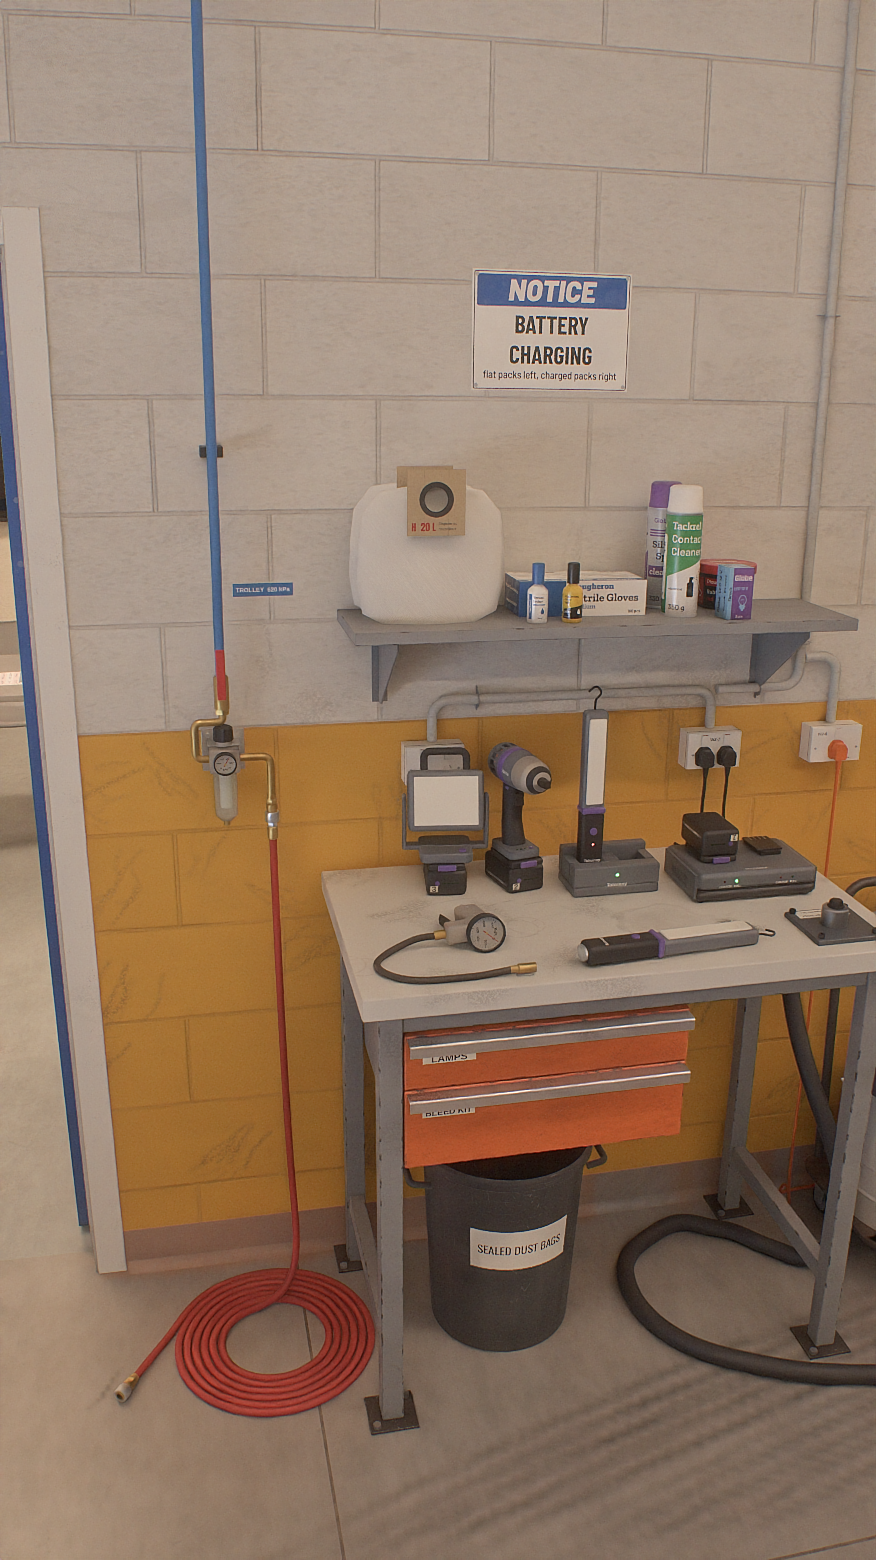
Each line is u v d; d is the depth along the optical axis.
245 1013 2.494
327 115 2.024
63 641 2.189
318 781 2.378
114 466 2.123
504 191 2.122
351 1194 2.594
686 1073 2.097
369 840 2.438
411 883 2.376
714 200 2.202
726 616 2.222
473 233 2.132
